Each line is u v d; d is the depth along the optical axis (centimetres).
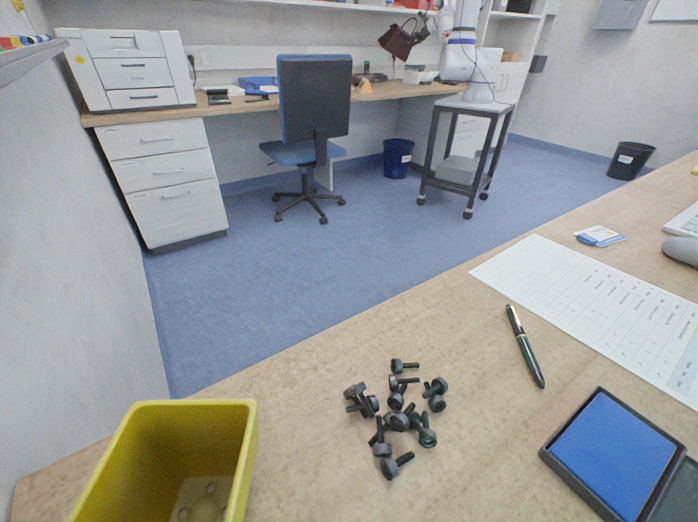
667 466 26.4
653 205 70.2
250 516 23.4
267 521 23.2
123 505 19.6
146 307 117.1
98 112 131.6
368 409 28.7
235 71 204.9
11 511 24.0
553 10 302.3
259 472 25.8
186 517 23.0
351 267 171.2
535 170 306.0
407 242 193.4
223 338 129.5
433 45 280.5
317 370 33.8
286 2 175.6
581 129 325.5
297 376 33.2
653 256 53.3
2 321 31.5
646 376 33.8
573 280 47.1
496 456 27.2
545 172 302.0
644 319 40.8
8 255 37.1
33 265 42.3
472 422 29.6
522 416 30.1
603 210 67.6
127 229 145.0
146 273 150.4
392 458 25.5
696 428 29.5
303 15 210.5
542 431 29.0
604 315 41.2
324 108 168.0
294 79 151.1
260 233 198.4
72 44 117.0
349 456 26.9
